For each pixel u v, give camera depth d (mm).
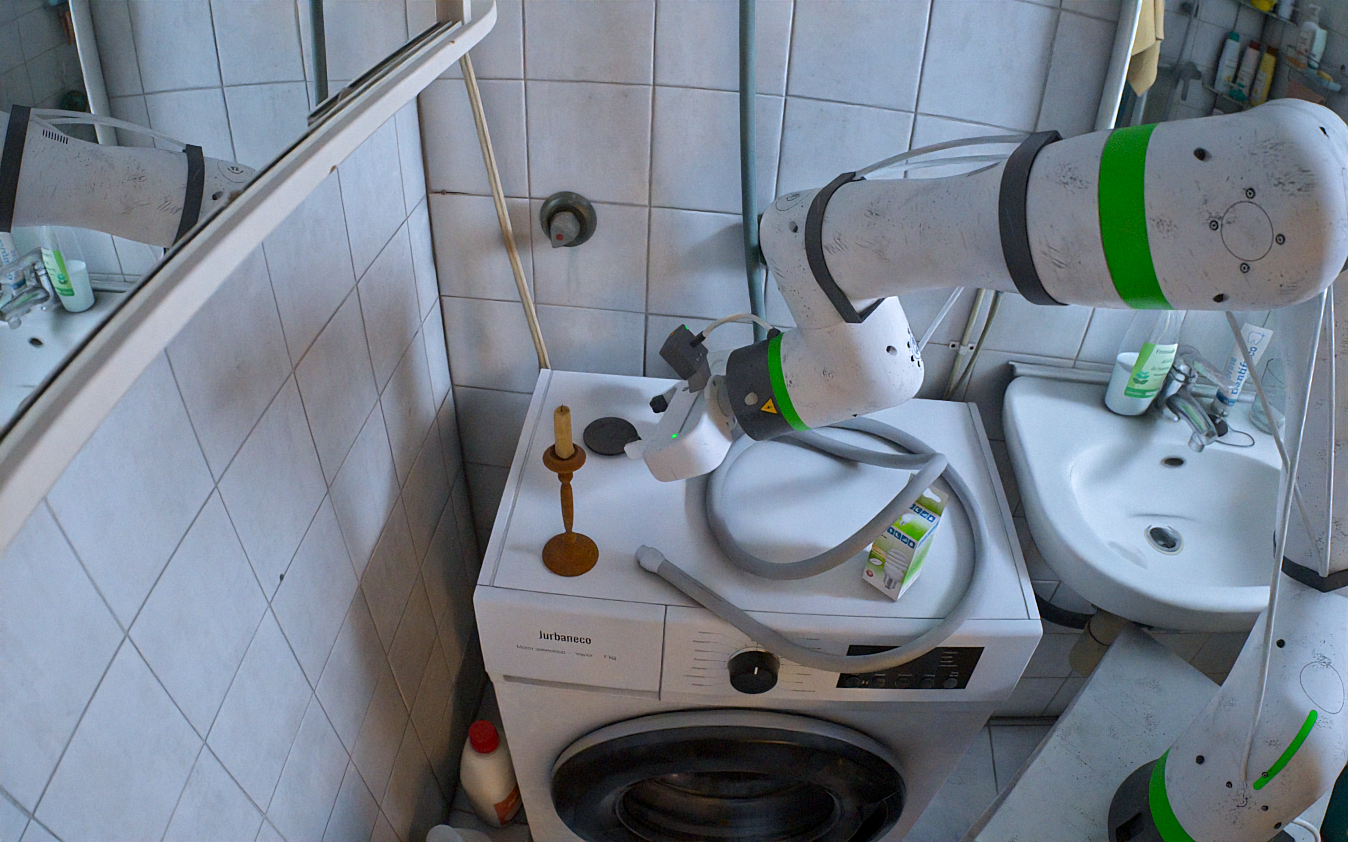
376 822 941
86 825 397
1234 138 376
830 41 830
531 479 916
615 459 947
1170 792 531
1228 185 375
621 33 853
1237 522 931
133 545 476
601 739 893
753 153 880
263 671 664
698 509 889
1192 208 397
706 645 789
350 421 842
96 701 425
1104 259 460
